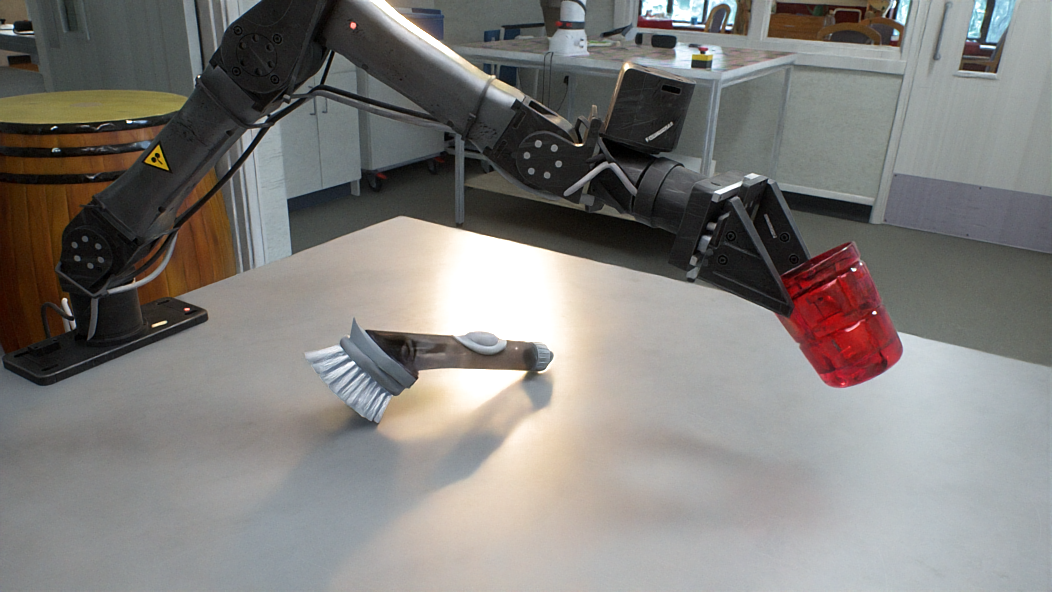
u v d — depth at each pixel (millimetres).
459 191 3948
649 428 685
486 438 661
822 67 4243
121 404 690
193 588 492
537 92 5255
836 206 4433
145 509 560
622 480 613
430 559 524
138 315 793
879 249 3927
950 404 742
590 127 640
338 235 3833
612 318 900
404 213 4211
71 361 739
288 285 957
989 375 800
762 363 808
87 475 594
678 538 552
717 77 3052
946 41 3893
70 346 767
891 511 588
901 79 4055
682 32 4633
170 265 1928
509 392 734
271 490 586
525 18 5126
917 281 3522
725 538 554
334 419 680
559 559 528
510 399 722
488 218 4180
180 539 533
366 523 555
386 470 614
